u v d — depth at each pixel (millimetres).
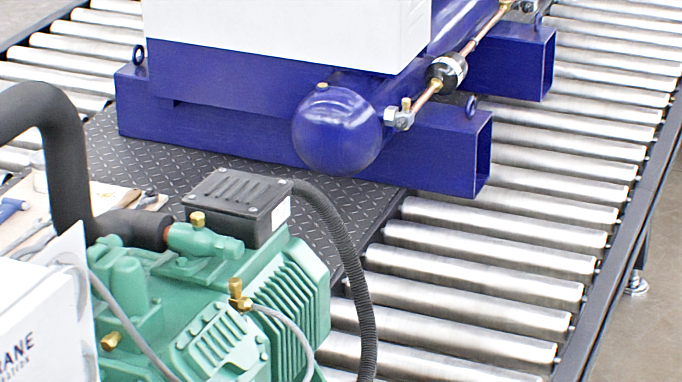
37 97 1429
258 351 1555
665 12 4023
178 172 3053
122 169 3067
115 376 1498
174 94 3001
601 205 2911
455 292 2588
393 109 2705
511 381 2335
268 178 1775
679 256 3239
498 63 3386
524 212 2941
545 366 2414
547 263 2717
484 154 2998
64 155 1509
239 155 3114
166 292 1642
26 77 3601
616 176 3070
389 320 2514
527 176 3041
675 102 3420
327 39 2781
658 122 3338
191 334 1512
